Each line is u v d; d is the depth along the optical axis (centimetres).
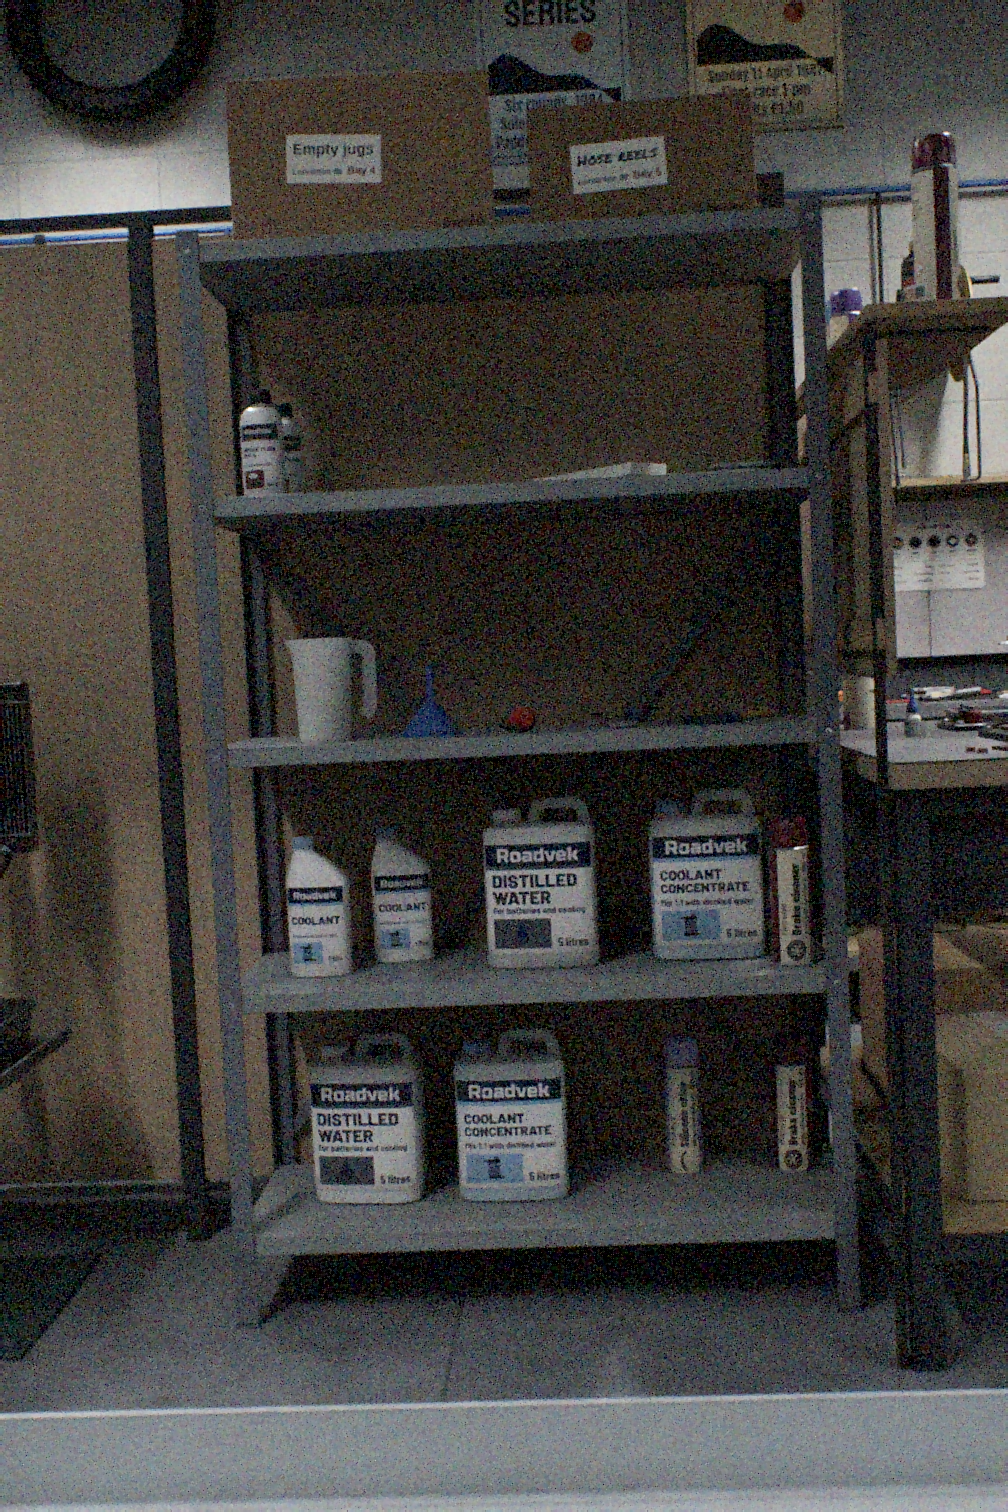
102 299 296.5
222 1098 304.1
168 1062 304.2
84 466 298.4
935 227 230.0
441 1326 261.3
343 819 300.0
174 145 506.3
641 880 298.1
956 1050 255.9
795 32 494.5
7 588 300.4
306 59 502.9
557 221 252.1
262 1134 304.1
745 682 295.1
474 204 257.9
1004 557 498.5
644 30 497.7
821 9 493.8
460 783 298.6
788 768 293.3
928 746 259.7
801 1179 279.5
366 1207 275.6
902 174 496.7
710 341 291.9
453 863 299.5
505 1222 265.0
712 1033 299.1
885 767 232.9
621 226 251.7
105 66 505.9
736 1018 298.8
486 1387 238.7
